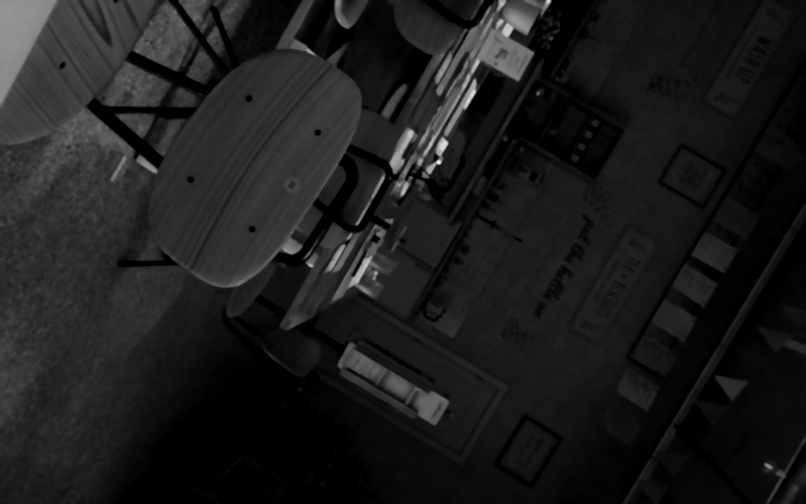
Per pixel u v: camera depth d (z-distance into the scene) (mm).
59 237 2535
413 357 8801
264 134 1276
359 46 4566
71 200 2479
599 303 8615
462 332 8750
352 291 3367
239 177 1255
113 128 1283
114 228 2871
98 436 3988
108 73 1254
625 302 8614
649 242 8560
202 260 1203
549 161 8629
